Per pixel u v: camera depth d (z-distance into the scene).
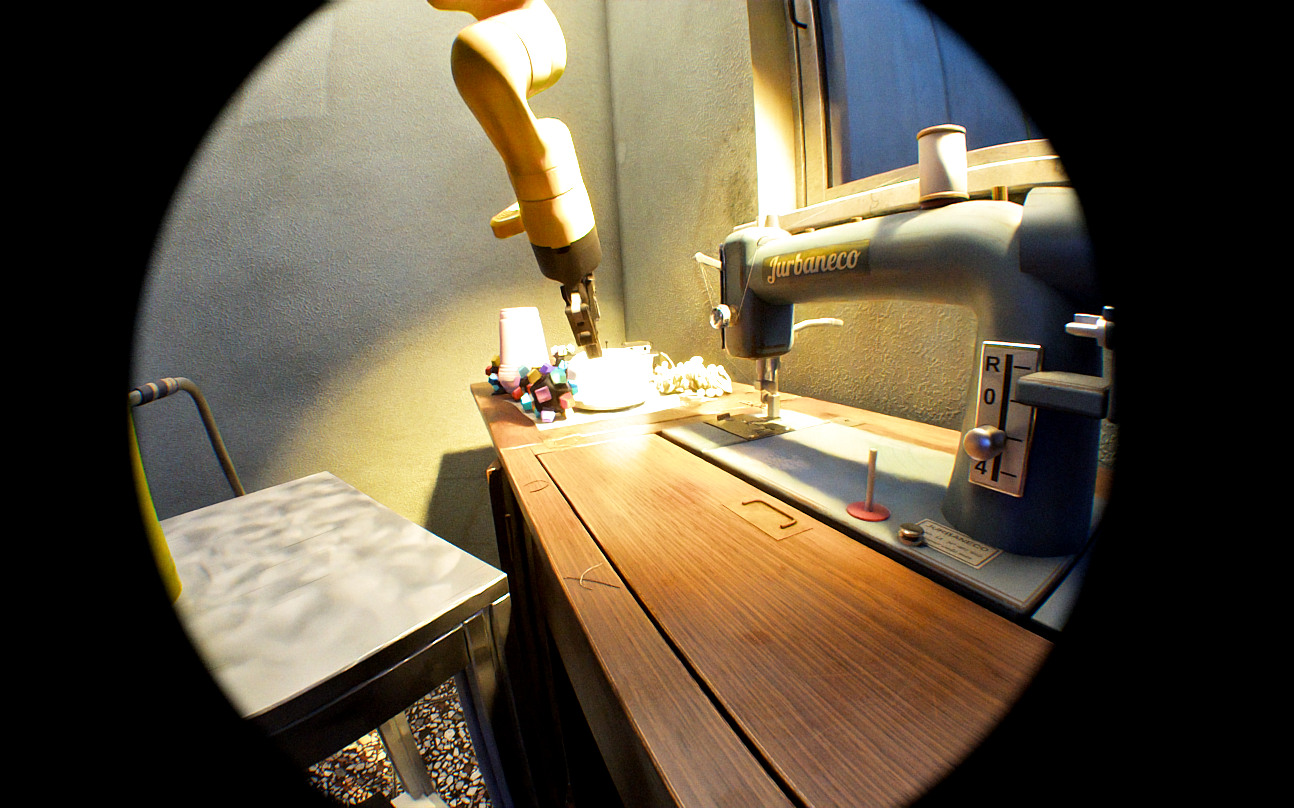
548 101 1.176
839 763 0.123
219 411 0.988
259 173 0.933
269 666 0.208
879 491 0.303
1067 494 0.193
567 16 1.146
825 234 0.330
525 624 0.544
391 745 0.577
